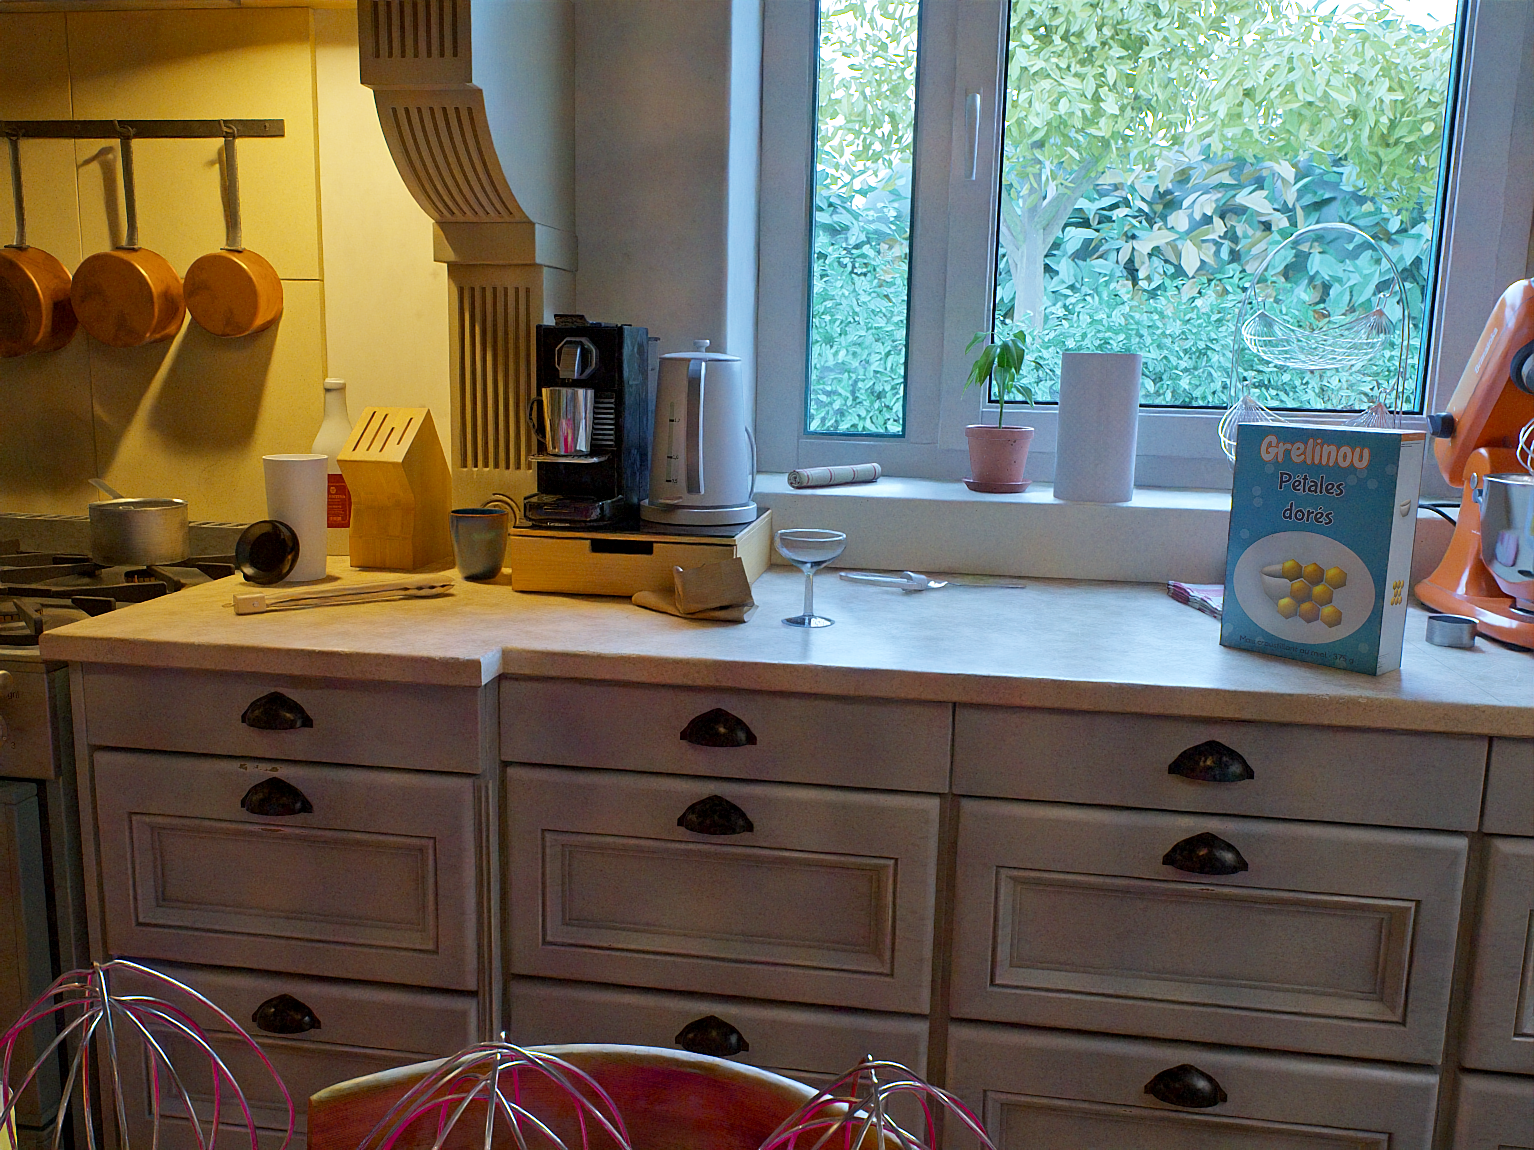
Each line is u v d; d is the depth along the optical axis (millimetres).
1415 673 1426
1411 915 1365
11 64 2117
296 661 1437
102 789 1533
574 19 1976
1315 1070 1410
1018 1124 1493
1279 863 1376
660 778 1481
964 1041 1467
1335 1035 1398
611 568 1743
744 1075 752
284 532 1776
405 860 1505
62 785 1544
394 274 2095
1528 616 1580
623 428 1794
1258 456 1486
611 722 1480
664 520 1808
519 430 1934
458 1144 757
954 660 1440
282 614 1604
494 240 1848
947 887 1469
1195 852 1373
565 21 1934
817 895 1485
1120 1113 1458
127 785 1526
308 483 1804
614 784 1482
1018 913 1449
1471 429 1762
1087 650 1503
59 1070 1604
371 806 1480
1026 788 1416
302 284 2101
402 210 2075
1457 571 1763
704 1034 1500
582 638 1508
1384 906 1369
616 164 2008
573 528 1748
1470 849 1371
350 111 2061
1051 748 1404
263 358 2134
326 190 2089
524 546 1757
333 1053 1557
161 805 1524
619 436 1795
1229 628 1535
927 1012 1473
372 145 2064
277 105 2058
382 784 1473
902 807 1432
